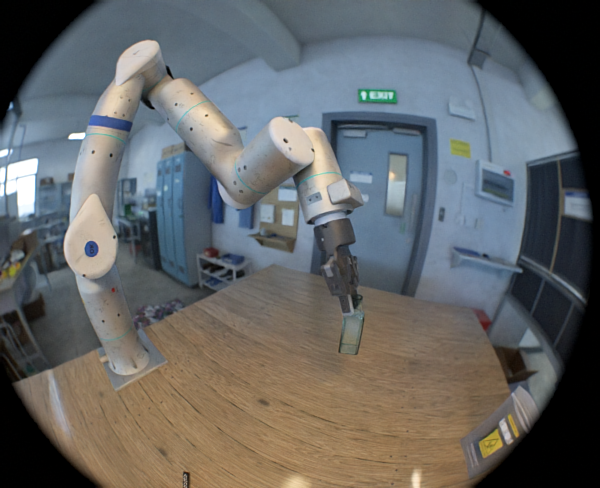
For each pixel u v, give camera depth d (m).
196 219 2.247
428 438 0.171
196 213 2.228
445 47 0.616
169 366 0.392
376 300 0.840
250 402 0.339
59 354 0.581
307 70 1.431
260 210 2.033
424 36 0.657
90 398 0.167
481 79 0.540
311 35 1.173
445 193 1.139
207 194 2.321
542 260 0.407
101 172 0.208
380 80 1.144
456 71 0.696
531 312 0.426
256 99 1.790
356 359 0.488
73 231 0.175
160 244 2.559
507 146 0.659
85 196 0.192
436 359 0.421
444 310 0.697
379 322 0.668
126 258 3.023
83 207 0.190
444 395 0.276
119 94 0.177
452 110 0.871
